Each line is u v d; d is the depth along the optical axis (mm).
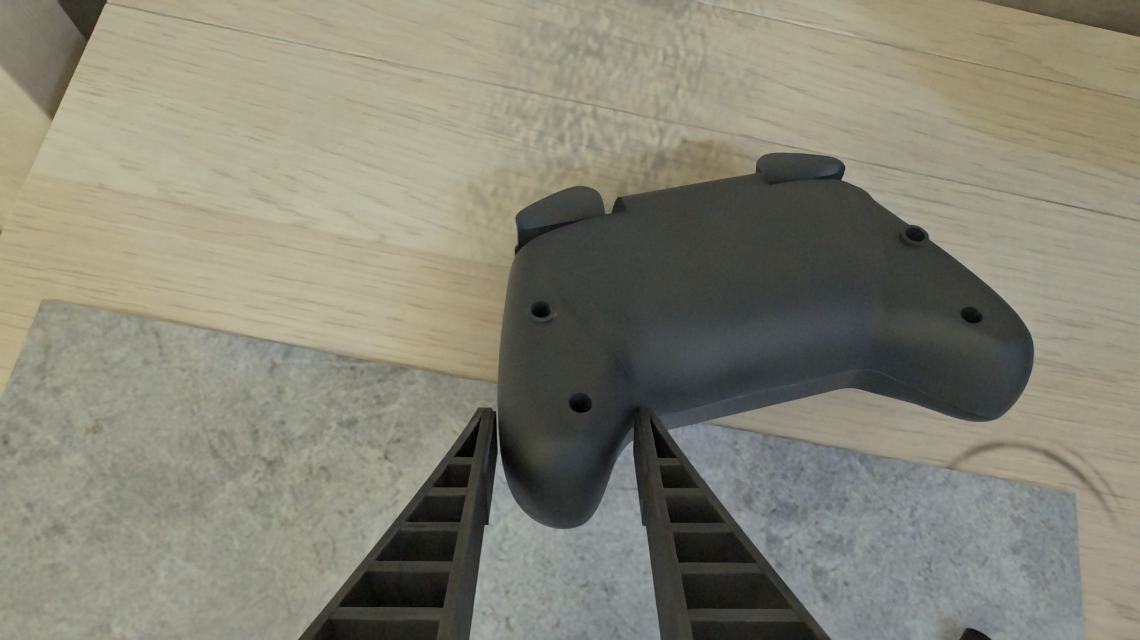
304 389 240
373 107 276
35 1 281
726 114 293
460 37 290
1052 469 263
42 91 295
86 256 247
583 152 281
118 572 218
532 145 279
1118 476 265
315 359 244
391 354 248
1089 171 305
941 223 289
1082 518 258
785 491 248
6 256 244
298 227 258
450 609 138
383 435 239
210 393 237
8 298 240
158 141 262
